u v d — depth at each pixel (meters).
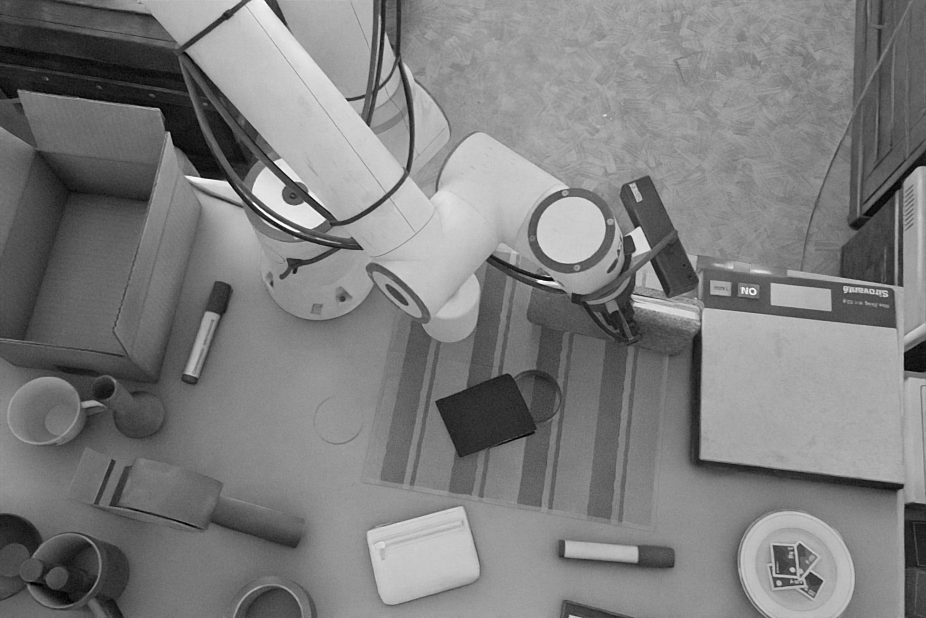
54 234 1.219
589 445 1.142
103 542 1.041
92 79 1.786
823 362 1.148
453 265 0.843
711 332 1.160
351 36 0.926
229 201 1.243
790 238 2.077
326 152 0.780
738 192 2.115
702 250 2.065
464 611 1.075
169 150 1.070
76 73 1.788
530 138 2.157
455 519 1.097
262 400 1.157
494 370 1.172
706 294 1.182
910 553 1.518
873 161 1.955
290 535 1.066
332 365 1.173
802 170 2.135
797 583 1.081
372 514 1.111
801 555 1.091
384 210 0.808
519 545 1.101
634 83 2.210
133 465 0.988
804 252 1.916
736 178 2.127
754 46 2.249
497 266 0.934
